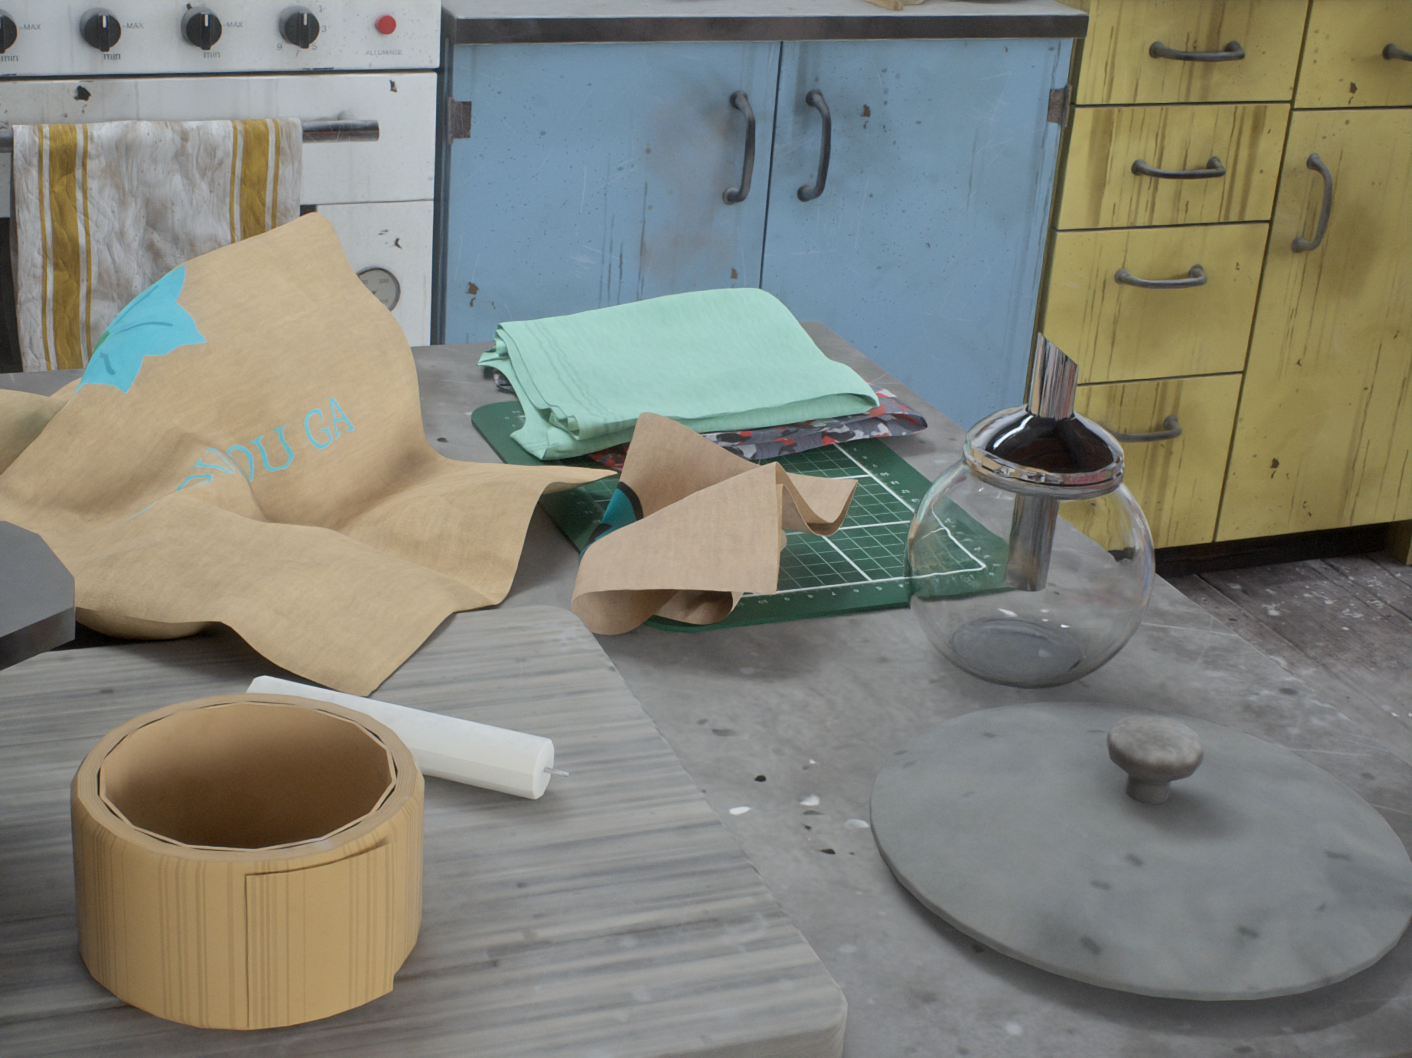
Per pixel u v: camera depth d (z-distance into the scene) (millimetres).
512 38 2296
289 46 2214
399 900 577
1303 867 667
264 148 2181
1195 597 3018
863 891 675
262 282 894
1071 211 2678
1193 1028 622
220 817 626
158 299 872
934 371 2694
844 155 2527
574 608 818
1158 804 688
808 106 2484
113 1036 555
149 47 2161
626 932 614
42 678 722
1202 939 633
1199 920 640
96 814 557
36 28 2113
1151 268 2758
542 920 617
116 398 836
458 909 619
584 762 699
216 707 611
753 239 2525
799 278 2569
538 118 2366
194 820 622
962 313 2676
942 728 745
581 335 1073
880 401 1020
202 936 547
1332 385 2951
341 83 2250
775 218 2525
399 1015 572
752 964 605
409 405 942
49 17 2113
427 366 1072
